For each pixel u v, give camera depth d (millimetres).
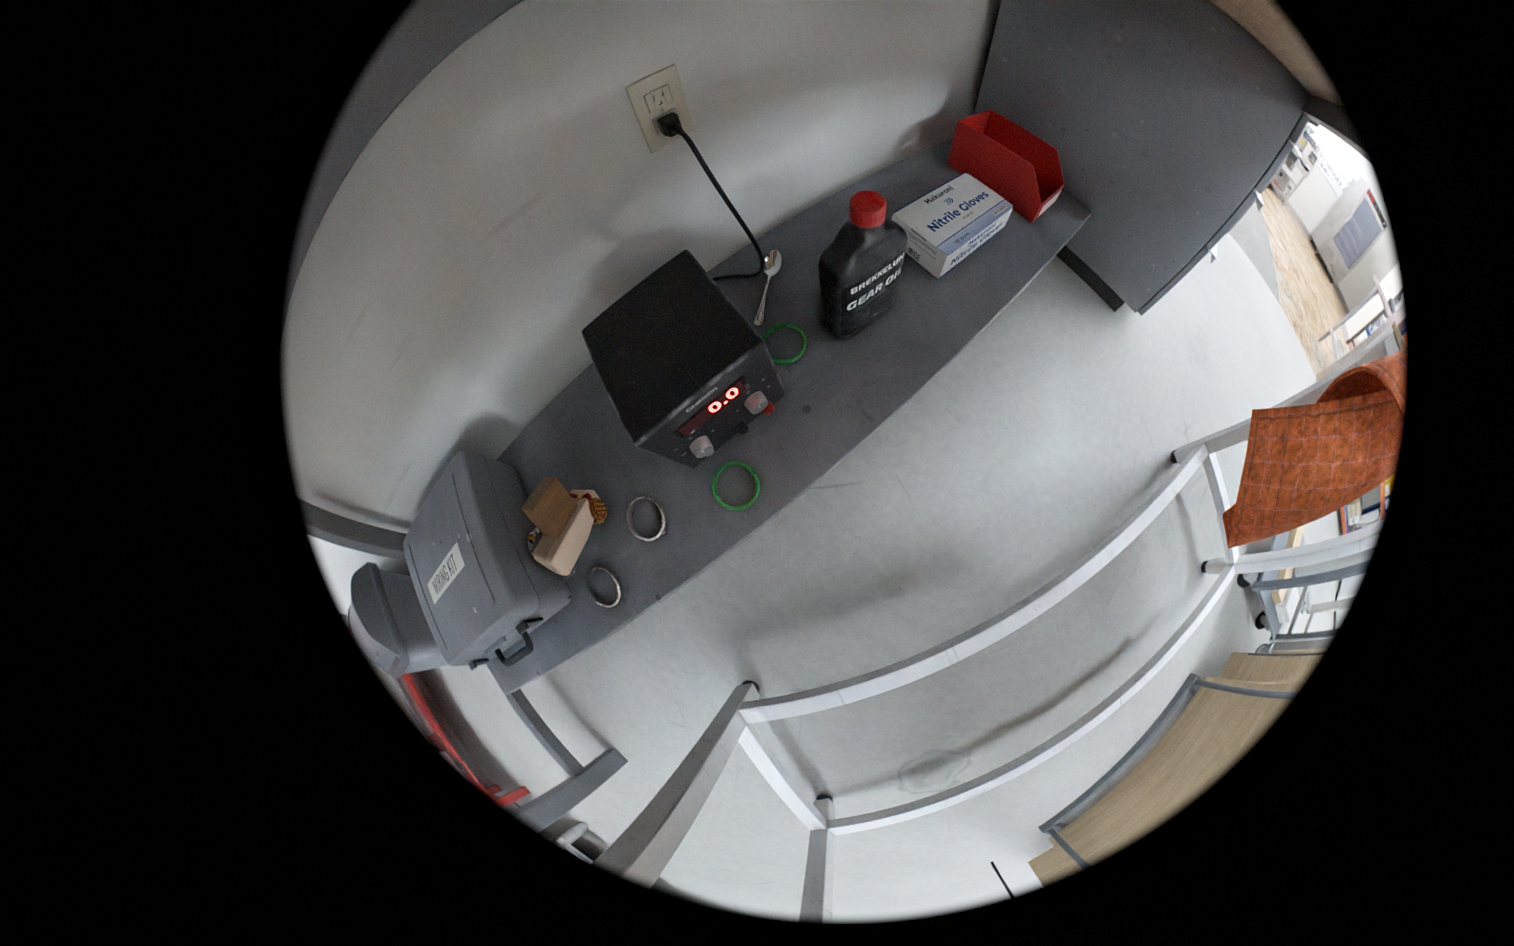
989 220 564
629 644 489
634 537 415
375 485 186
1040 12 406
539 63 179
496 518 310
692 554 412
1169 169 443
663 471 458
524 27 128
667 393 327
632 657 476
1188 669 362
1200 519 564
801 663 504
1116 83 412
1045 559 577
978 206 578
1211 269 937
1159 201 512
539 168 279
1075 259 835
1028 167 565
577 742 313
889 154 756
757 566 585
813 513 629
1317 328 891
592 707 389
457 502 275
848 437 483
